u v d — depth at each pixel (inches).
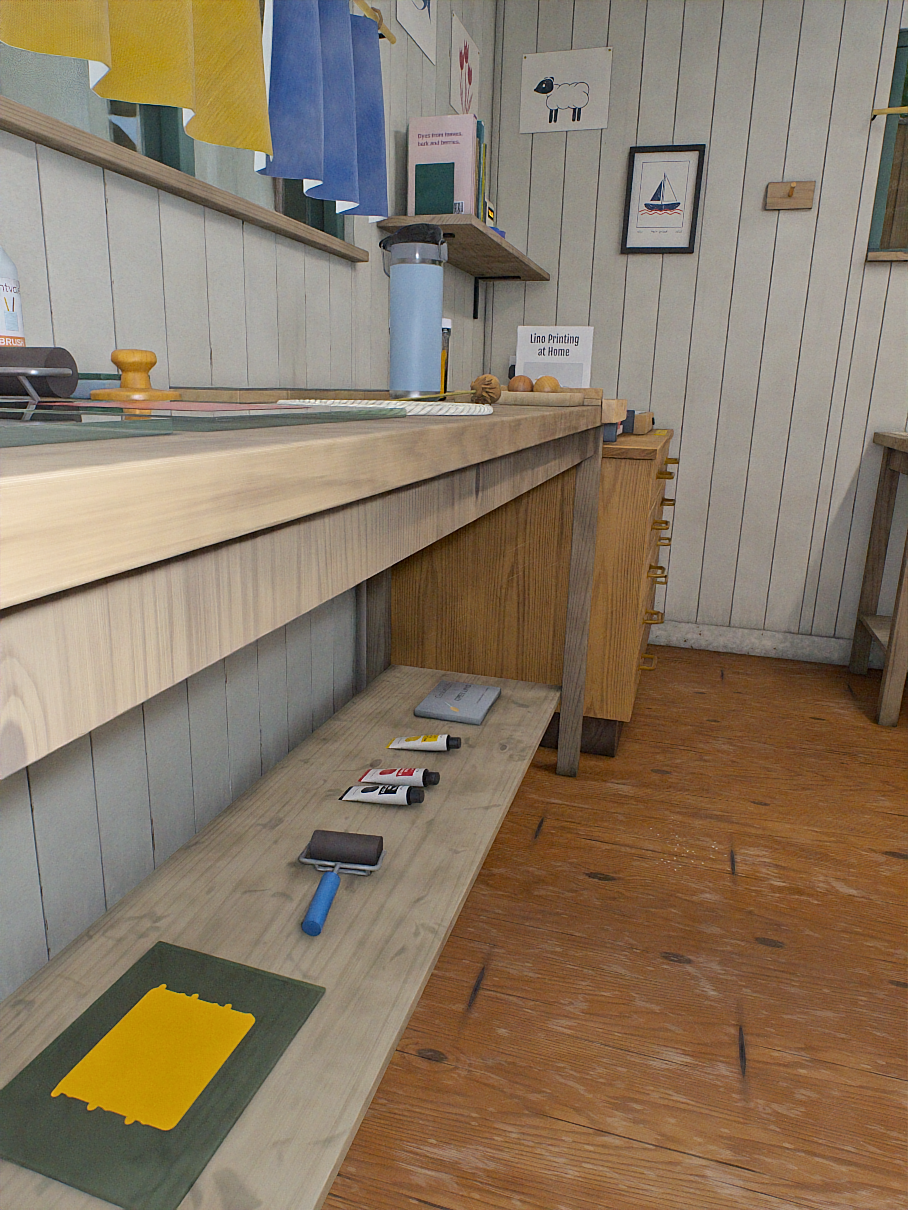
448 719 69.89
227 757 60.81
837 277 103.59
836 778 80.10
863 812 73.67
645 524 76.28
